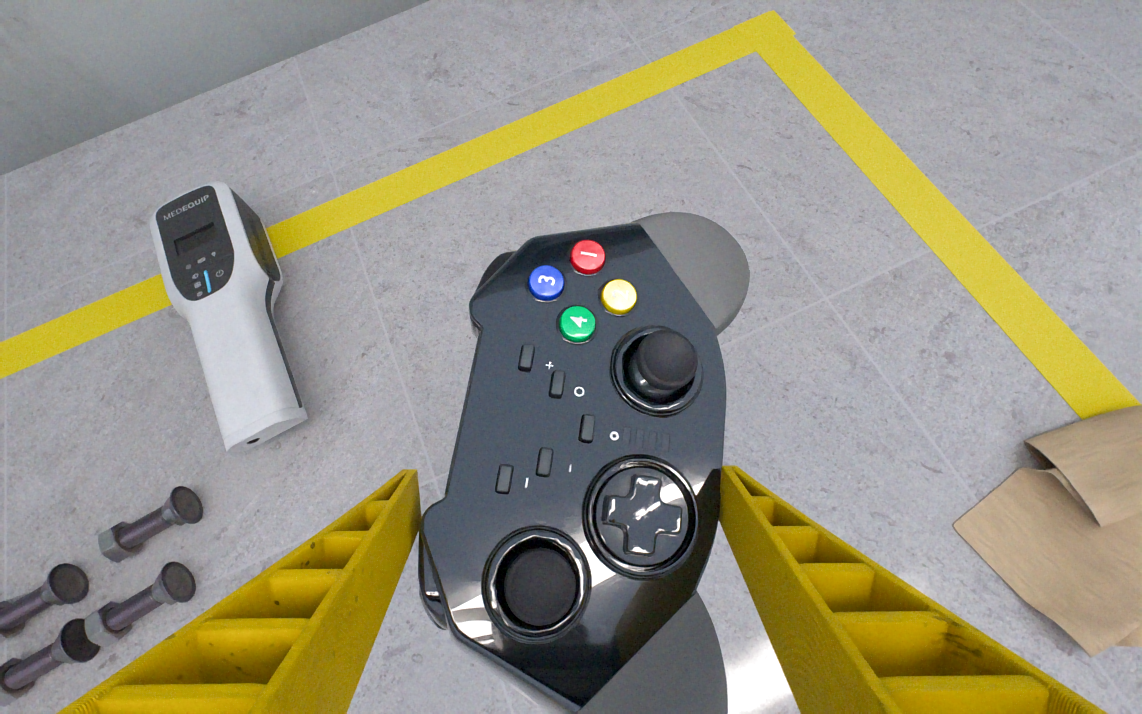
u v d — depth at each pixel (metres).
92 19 0.529
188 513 0.377
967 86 0.456
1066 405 0.352
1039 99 0.443
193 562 0.378
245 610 0.101
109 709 0.079
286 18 0.595
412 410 0.403
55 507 0.406
